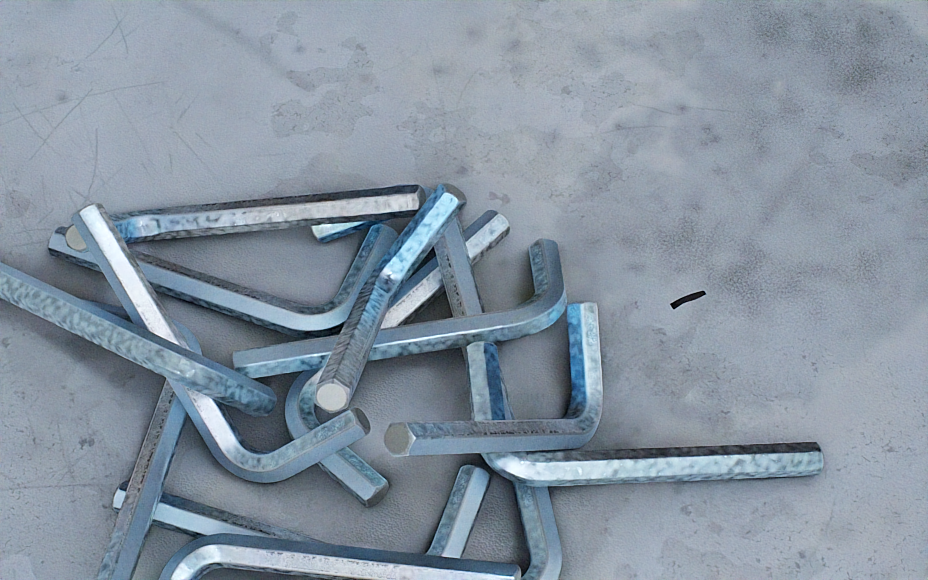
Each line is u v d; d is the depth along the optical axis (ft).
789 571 2.875
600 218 3.201
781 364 3.054
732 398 3.025
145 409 3.034
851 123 3.289
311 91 3.346
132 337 2.898
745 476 2.919
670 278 3.139
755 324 3.092
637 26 3.405
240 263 3.169
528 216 3.205
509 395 3.035
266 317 3.068
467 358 2.946
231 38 3.408
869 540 2.898
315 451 2.895
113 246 2.941
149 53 3.395
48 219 3.220
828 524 2.913
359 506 2.942
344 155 3.275
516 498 2.927
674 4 3.429
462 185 3.240
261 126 3.310
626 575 2.877
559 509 2.933
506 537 2.912
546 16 3.420
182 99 3.342
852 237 3.172
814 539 2.900
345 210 3.083
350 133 3.299
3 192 3.250
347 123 3.309
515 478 2.872
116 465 2.985
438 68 3.366
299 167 3.265
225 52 3.393
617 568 2.883
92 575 2.893
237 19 3.430
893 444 2.979
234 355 2.987
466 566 2.767
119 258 2.941
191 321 3.115
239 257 3.175
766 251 3.162
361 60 3.378
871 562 2.880
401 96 3.336
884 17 3.405
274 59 3.383
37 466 2.987
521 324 2.953
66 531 2.930
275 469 2.911
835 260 3.150
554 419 2.892
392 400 3.034
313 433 2.899
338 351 2.752
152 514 2.847
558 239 3.181
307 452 2.895
